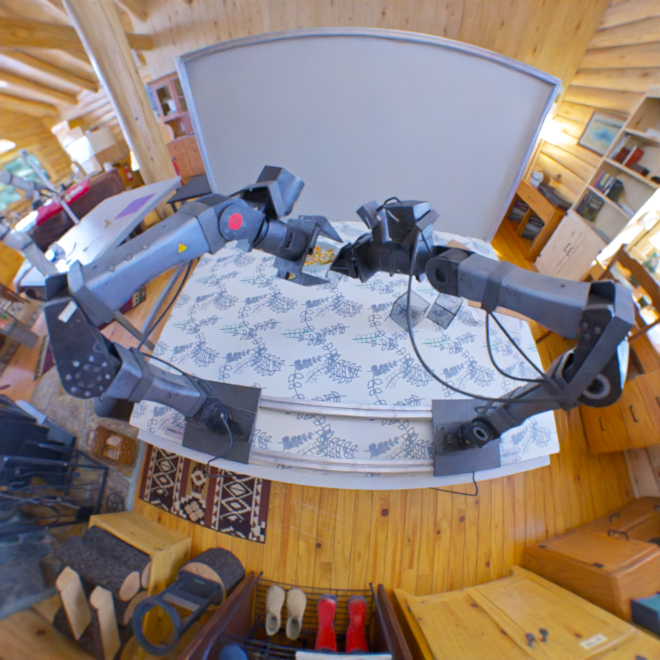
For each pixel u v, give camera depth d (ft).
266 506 3.038
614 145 2.447
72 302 0.385
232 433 1.524
